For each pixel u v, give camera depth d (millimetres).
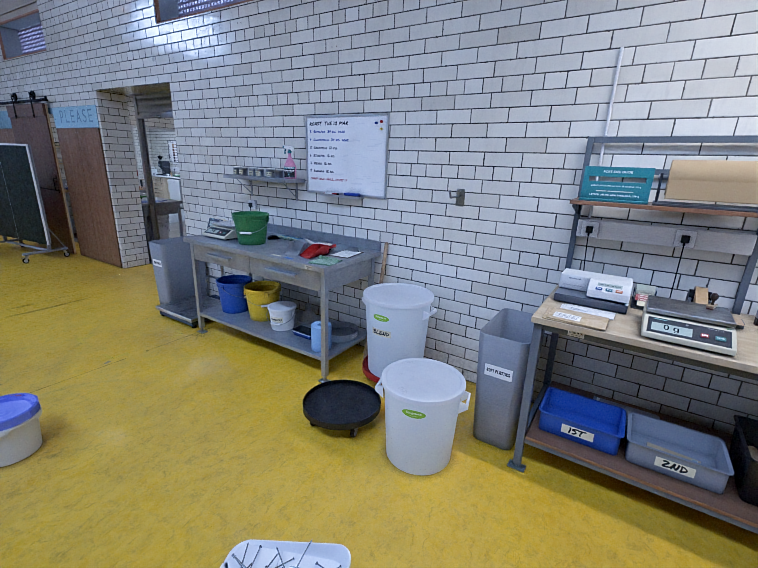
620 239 2250
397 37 2774
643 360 2401
